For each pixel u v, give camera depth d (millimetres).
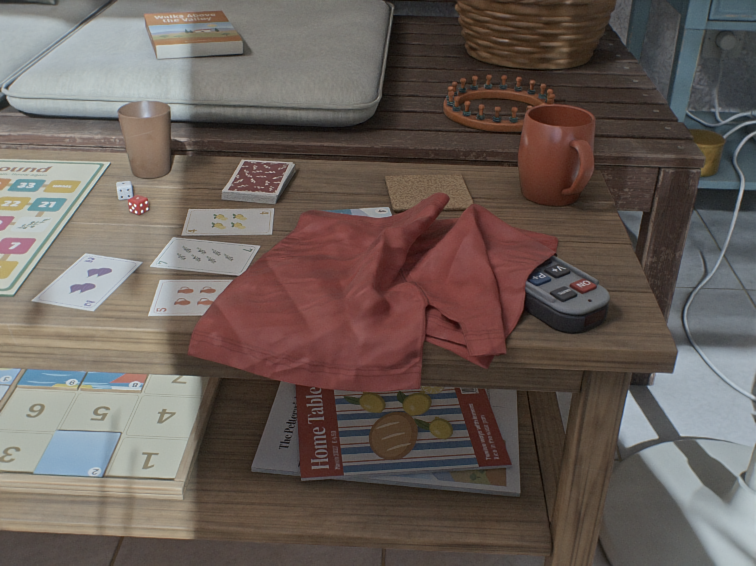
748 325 1570
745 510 1069
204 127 1270
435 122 1305
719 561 1050
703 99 2056
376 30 1519
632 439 1297
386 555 1098
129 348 764
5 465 972
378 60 1402
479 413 1060
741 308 1620
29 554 1089
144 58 1306
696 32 1542
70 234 900
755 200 2029
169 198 978
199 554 1094
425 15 1987
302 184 1017
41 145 1252
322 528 909
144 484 936
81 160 1066
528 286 775
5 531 1120
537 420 1066
